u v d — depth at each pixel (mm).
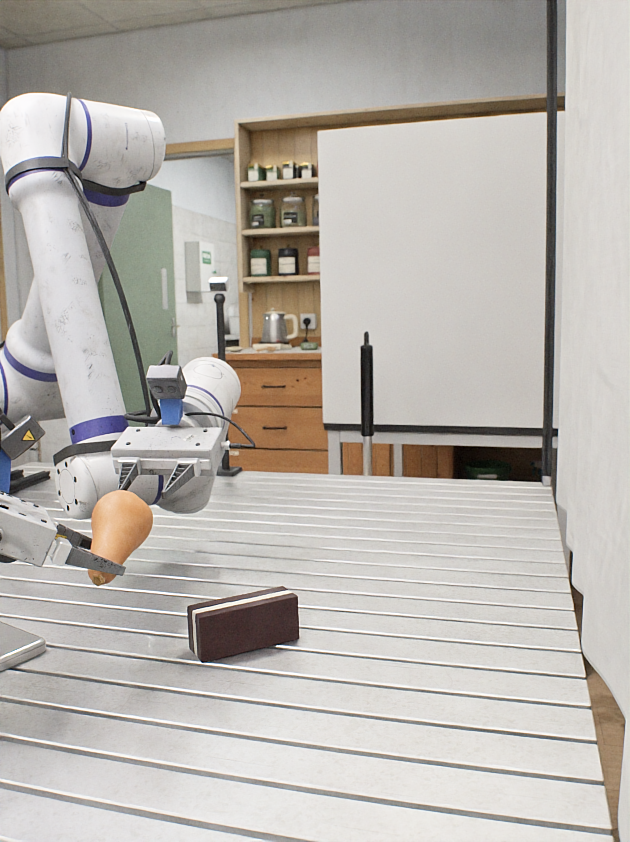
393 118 3998
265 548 1190
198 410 1000
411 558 1126
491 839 516
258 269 4158
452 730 658
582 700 701
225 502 1487
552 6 1453
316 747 644
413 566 1092
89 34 4379
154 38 4312
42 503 1503
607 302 711
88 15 4094
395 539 1222
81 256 1110
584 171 1048
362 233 2153
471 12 3851
